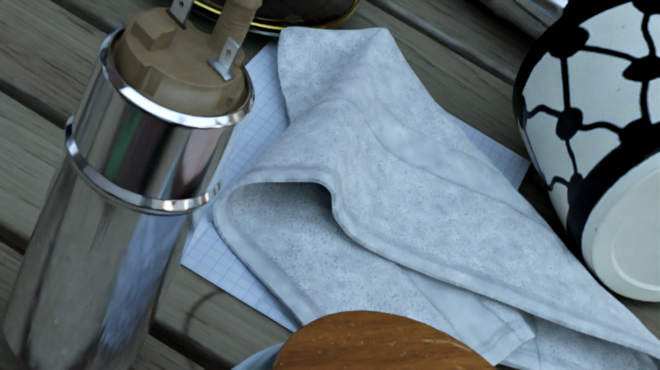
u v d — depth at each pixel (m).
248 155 0.557
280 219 0.526
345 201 0.524
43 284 0.397
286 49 0.601
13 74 0.538
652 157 0.525
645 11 0.561
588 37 0.565
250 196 0.532
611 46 0.556
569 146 0.556
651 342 0.531
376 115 0.565
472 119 0.644
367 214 0.534
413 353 0.394
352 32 0.610
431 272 0.525
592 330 0.524
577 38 0.568
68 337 0.402
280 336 0.490
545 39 0.582
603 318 0.534
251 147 0.562
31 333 0.407
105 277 0.387
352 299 0.504
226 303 0.491
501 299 0.524
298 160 0.517
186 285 0.490
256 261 0.507
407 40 0.674
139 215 0.373
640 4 0.564
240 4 0.359
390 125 0.571
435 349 0.398
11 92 0.538
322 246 0.519
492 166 0.583
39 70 0.547
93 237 0.379
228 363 0.473
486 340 0.516
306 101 0.587
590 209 0.543
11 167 0.499
